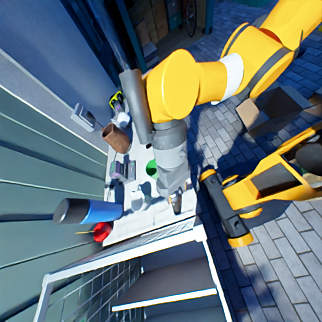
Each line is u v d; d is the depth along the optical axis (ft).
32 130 1.271
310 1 0.519
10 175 0.995
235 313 2.355
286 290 2.215
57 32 2.113
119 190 1.859
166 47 10.009
